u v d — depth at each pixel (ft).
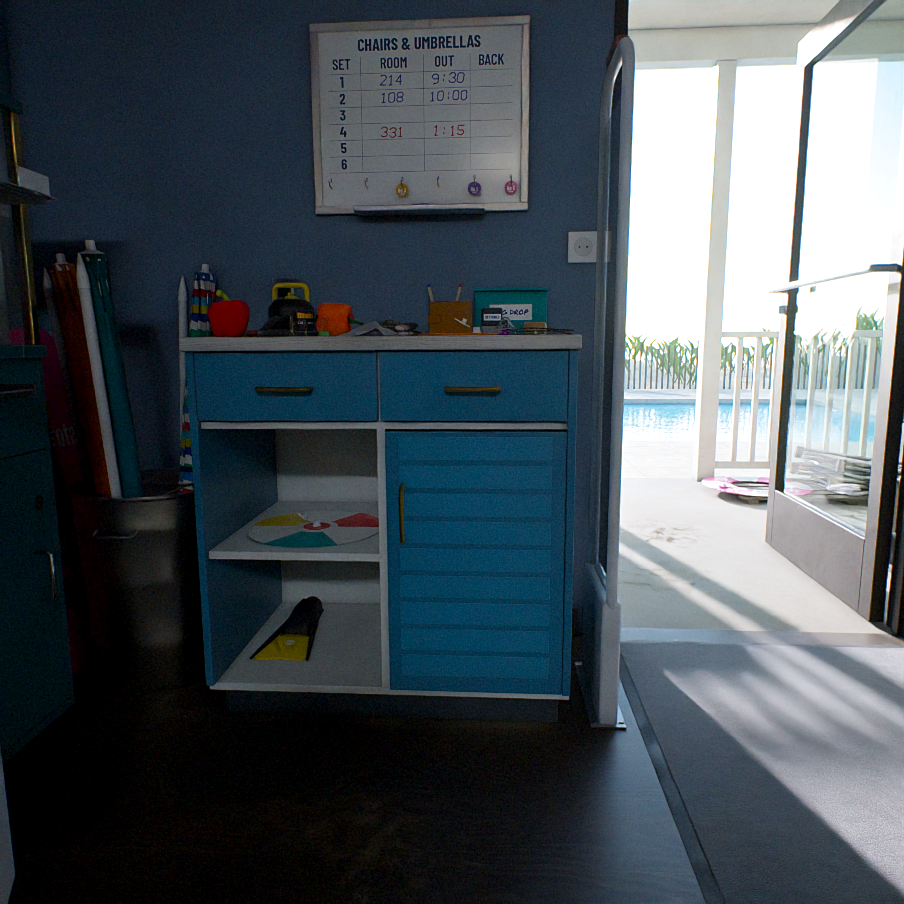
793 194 8.874
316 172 6.174
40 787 4.441
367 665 5.431
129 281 6.496
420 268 6.294
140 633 5.512
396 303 6.357
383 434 4.790
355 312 6.396
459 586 4.849
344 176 6.175
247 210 6.320
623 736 4.980
